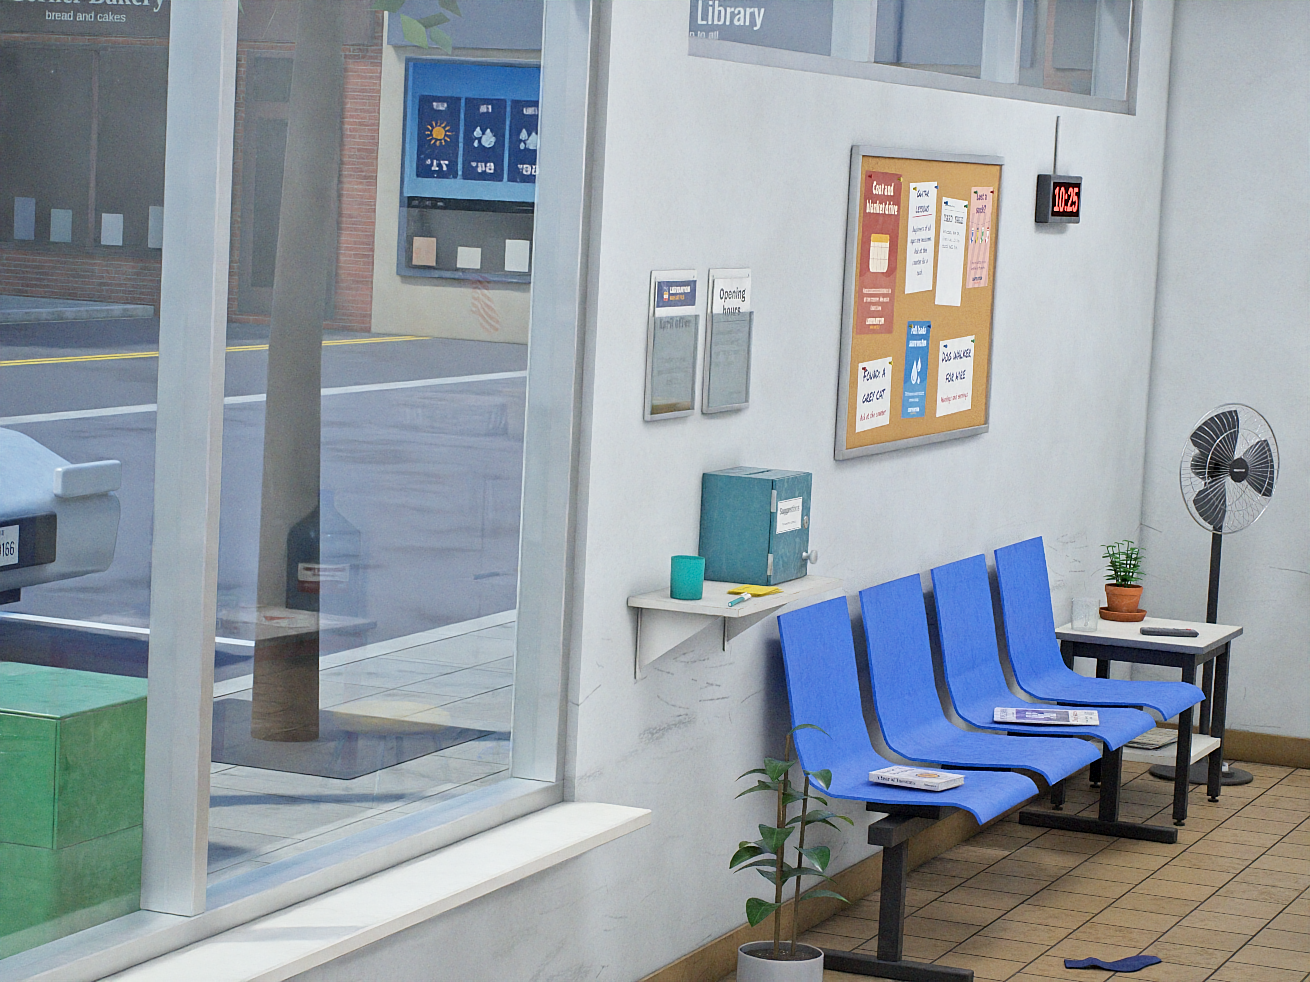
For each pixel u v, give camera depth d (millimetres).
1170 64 10498
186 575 5178
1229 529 10538
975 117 8622
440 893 5674
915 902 8265
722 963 7379
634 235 6580
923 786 7476
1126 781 10107
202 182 5112
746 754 7435
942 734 8239
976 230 8667
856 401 7889
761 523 6985
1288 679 10499
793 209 7413
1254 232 10433
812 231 7541
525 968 6393
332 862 5682
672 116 6710
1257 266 10438
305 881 5568
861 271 7839
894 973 7451
